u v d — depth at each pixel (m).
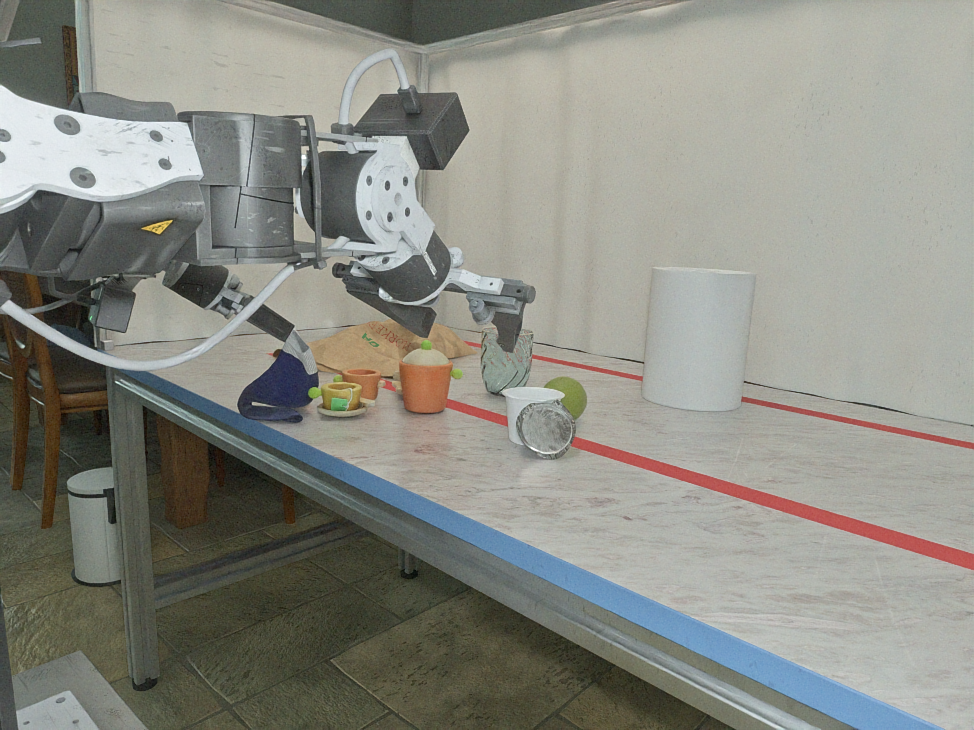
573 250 1.474
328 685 1.455
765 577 0.515
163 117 0.322
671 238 1.310
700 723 1.390
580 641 0.540
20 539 2.028
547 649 1.620
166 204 0.309
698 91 1.237
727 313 0.984
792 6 1.109
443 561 0.648
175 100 1.317
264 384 0.885
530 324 1.579
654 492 0.680
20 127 0.269
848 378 1.114
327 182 0.414
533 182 1.526
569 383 0.891
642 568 0.522
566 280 1.493
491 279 0.497
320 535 1.664
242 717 1.347
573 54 1.414
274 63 1.448
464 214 1.681
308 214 0.428
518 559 0.564
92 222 0.303
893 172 1.041
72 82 4.155
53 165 0.273
